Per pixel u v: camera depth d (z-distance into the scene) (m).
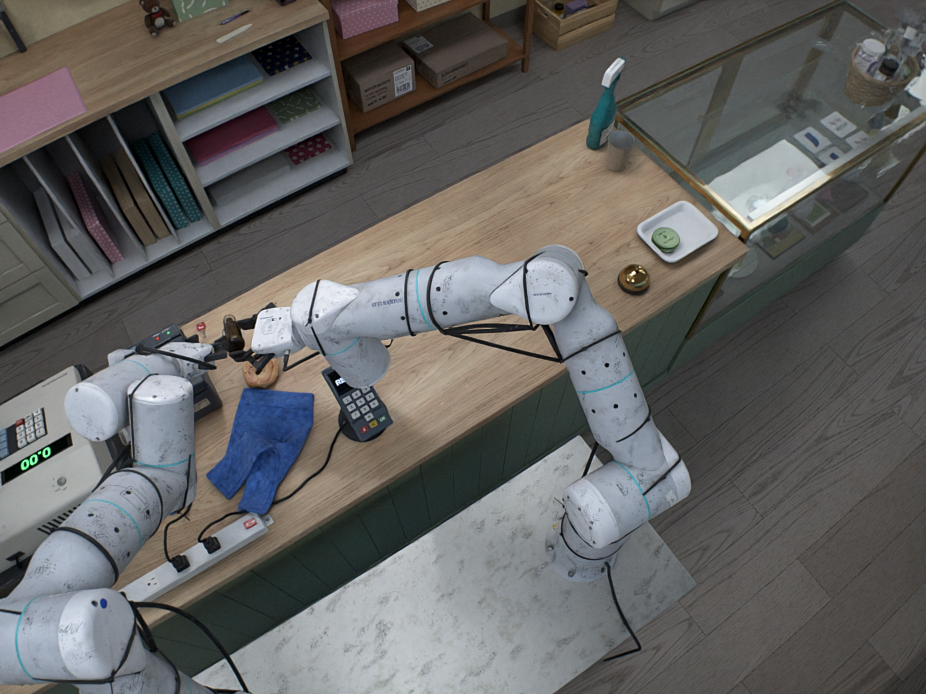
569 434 2.346
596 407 1.078
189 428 1.020
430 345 1.640
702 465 2.421
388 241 1.803
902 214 3.015
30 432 1.334
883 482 2.366
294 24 2.313
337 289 1.095
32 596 0.698
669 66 3.553
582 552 1.254
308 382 1.594
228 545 1.364
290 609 2.002
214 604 1.574
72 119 2.096
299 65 2.651
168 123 2.359
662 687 2.047
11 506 1.224
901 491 2.345
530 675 1.315
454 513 2.222
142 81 2.180
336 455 1.500
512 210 1.851
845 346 2.660
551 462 1.545
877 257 2.888
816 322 2.720
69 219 2.413
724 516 2.323
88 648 0.637
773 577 2.210
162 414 0.973
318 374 1.604
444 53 3.285
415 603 1.391
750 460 2.426
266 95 2.563
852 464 2.405
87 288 2.738
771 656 2.080
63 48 2.303
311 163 3.068
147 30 2.332
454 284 1.023
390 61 3.139
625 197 1.870
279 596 1.830
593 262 1.758
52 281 2.540
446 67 3.229
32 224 2.493
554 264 0.964
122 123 2.809
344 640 1.354
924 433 2.458
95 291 2.738
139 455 0.995
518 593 1.398
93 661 0.639
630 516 1.073
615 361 1.056
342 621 1.374
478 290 1.011
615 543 1.150
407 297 1.048
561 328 1.072
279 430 1.522
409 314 1.053
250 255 2.941
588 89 3.457
